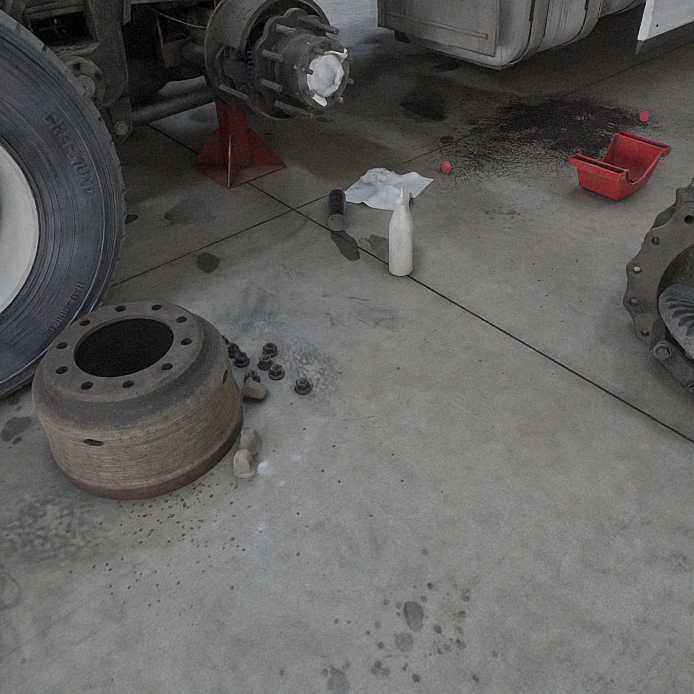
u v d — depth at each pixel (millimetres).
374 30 4398
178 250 2303
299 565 1334
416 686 1145
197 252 2288
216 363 1492
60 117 1464
